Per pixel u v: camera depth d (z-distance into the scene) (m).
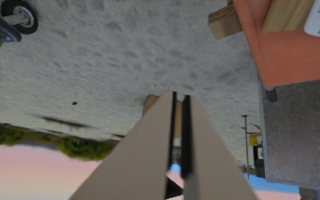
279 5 0.271
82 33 1.212
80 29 1.174
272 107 0.936
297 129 0.828
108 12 0.998
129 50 1.332
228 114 2.554
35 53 1.579
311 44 0.363
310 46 0.369
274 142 0.871
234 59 1.262
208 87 1.770
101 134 8.431
